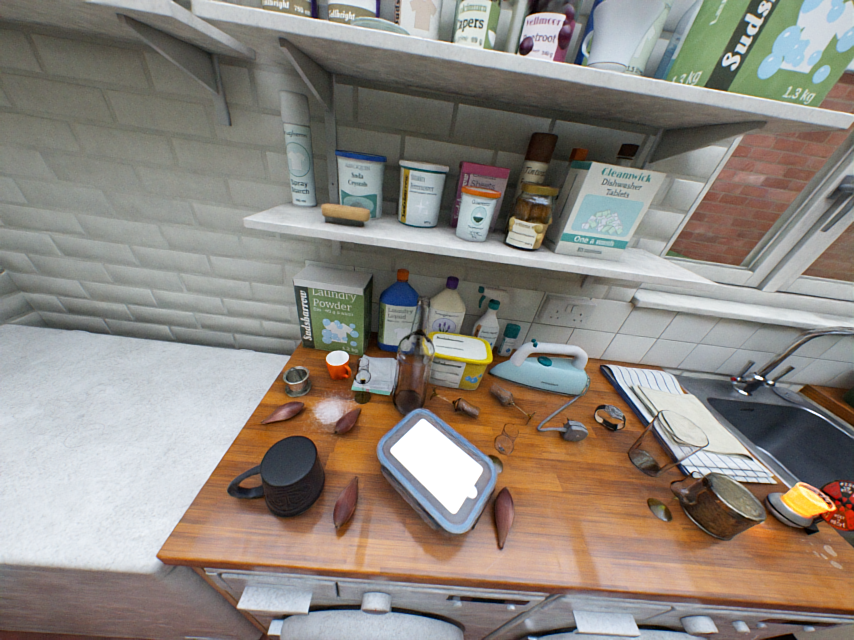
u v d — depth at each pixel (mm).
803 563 489
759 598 437
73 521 450
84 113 600
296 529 433
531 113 581
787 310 887
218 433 607
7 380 649
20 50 545
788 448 958
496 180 590
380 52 372
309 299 707
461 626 663
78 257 794
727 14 374
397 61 400
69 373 688
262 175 660
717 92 373
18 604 590
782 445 973
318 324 751
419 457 492
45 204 711
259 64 549
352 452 552
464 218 541
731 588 443
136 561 420
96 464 524
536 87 421
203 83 527
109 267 808
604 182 491
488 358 691
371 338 881
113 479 507
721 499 485
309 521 445
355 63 445
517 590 430
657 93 375
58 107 595
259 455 523
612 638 559
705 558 475
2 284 824
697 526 519
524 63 362
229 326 919
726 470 615
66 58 550
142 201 700
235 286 833
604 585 425
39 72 565
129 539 440
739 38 366
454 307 753
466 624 610
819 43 366
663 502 550
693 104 386
